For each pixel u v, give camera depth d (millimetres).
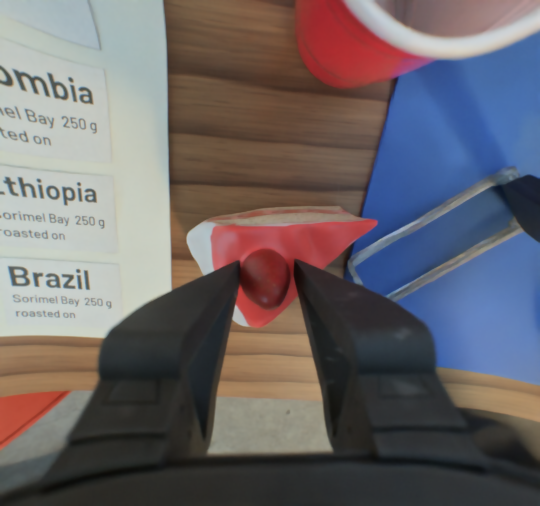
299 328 235
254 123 188
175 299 93
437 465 59
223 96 183
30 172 190
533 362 245
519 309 231
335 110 188
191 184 199
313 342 115
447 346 239
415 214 206
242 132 190
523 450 401
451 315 231
